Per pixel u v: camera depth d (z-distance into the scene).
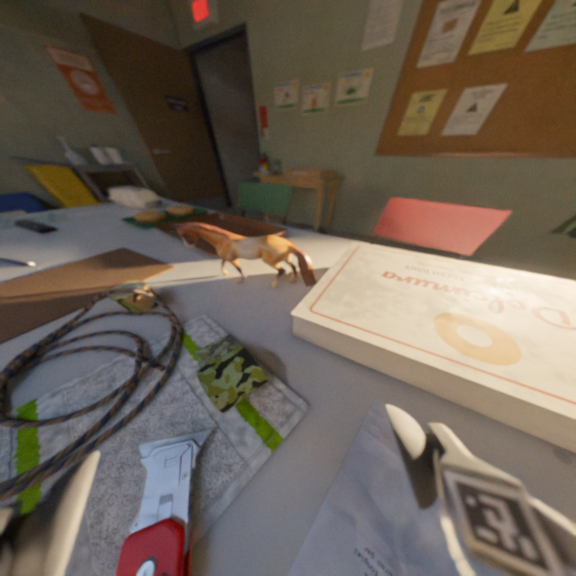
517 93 1.119
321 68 1.506
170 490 0.131
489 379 0.149
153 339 0.250
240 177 3.313
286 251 0.277
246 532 0.126
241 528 0.127
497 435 0.170
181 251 0.480
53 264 0.421
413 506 0.135
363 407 0.188
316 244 0.522
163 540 0.111
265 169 2.310
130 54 1.679
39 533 0.052
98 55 1.618
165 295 0.333
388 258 0.320
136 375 0.197
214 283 0.364
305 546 0.121
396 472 0.149
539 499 0.138
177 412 0.180
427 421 0.178
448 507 0.057
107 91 1.749
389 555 0.119
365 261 0.310
